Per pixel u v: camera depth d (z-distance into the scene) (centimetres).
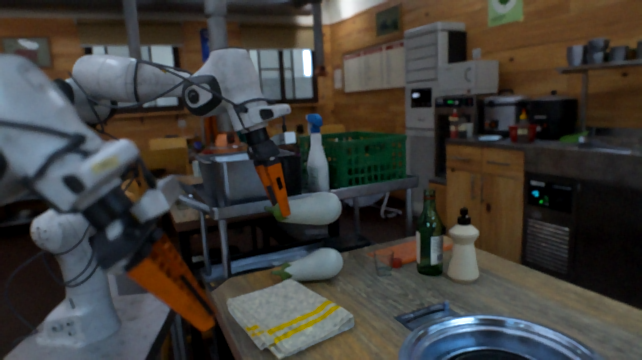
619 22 245.3
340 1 544.1
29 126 39.9
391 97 468.5
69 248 105.8
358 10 507.6
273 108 85.1
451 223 304.5
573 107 255.2
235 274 154.6
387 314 84.8
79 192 40.4
